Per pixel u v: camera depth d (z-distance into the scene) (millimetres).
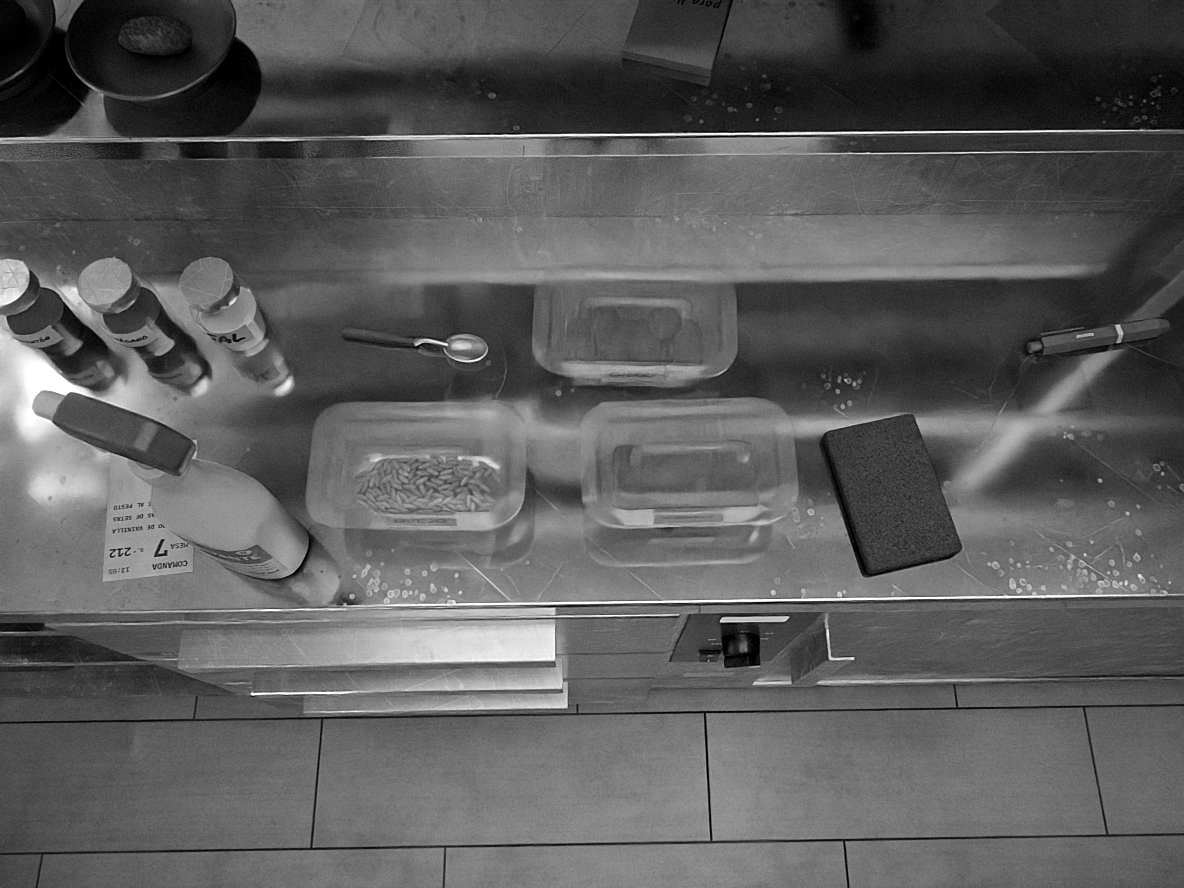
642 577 838
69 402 602
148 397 895
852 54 885
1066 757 1628
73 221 961
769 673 1426
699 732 1638
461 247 954
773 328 925
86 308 927
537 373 906
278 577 826
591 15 899
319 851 1568
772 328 925
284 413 890
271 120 854
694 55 869
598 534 851
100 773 1608
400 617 860
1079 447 884
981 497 866
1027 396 901
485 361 910
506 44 886
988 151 878
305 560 841
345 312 928
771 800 1601
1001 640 1184
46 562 839
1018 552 848
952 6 906
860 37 892
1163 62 884
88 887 1547
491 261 949
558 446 881
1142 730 1644
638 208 955
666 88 870
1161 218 972
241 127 851
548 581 836
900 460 861
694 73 874
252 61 877
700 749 1628
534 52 883
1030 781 1614
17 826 1578
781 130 854
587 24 895
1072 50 888
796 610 858
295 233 958
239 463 873
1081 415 895
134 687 1502
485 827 1583
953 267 950
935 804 1600
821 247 957
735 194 936
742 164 894
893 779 1614
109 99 861
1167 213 974
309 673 1069
